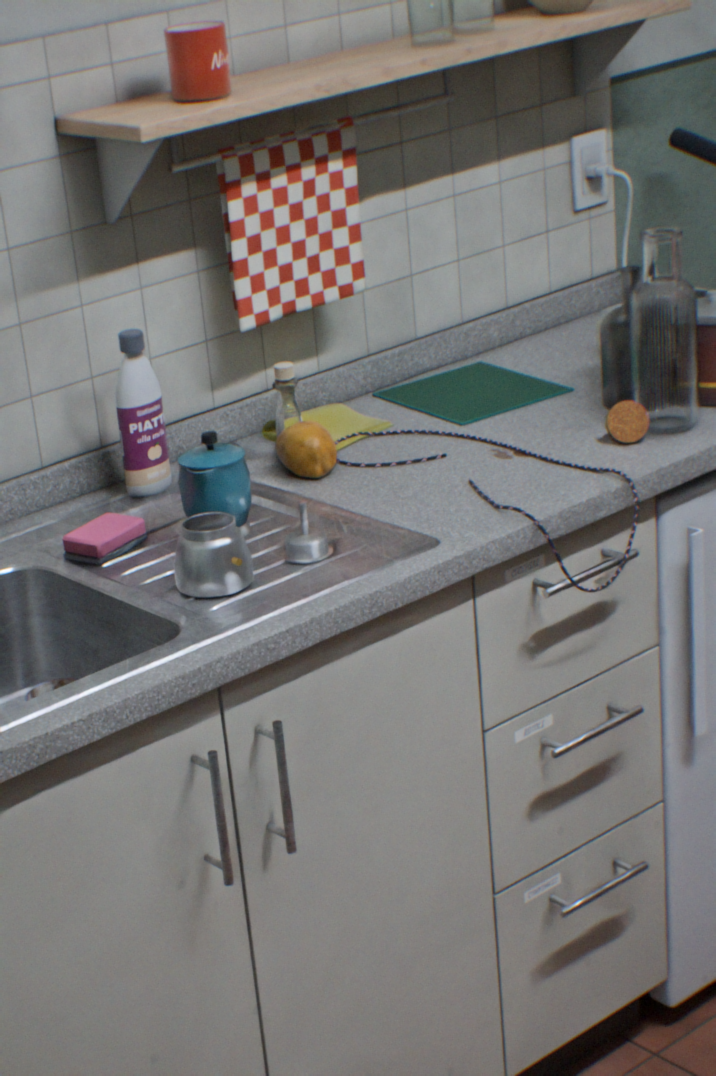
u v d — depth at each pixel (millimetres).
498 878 2653
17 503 2701
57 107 2605
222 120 2541
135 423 2677
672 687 2781
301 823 2396
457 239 3109
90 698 2159
